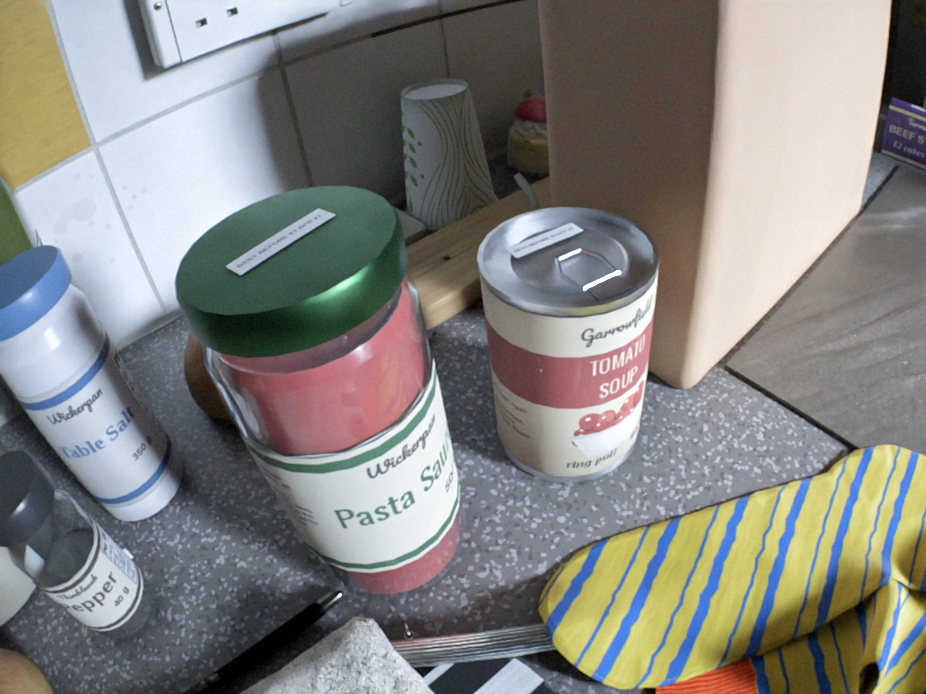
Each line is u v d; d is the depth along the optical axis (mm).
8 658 194
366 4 421
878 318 343
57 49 291
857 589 205
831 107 302
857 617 202
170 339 422
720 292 293
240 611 253
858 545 229
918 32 1049
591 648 212
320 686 200
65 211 349
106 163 354
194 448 336
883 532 231
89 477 266
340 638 211
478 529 278
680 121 237
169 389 379
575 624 219
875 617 184
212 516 297
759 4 201
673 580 239
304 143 452
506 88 554
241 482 314
